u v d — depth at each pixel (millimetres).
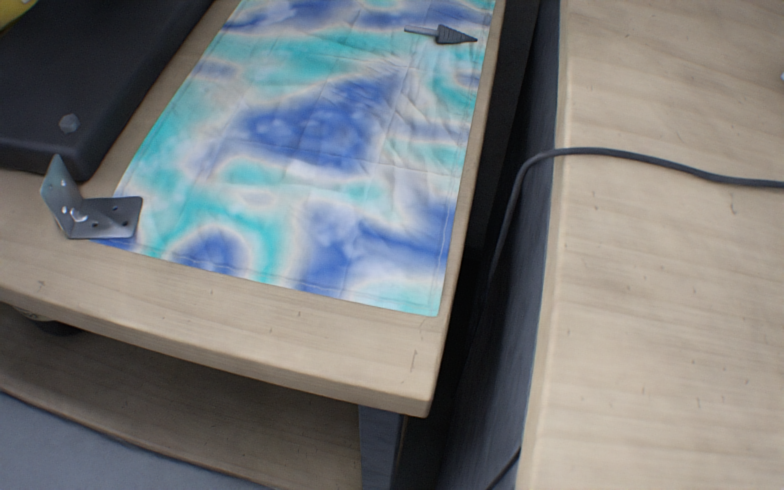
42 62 523
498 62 955
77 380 1028
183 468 1125
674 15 485
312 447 986
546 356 306
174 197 478
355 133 520
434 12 625
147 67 530
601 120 398
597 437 278
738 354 302
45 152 459
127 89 506
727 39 473
